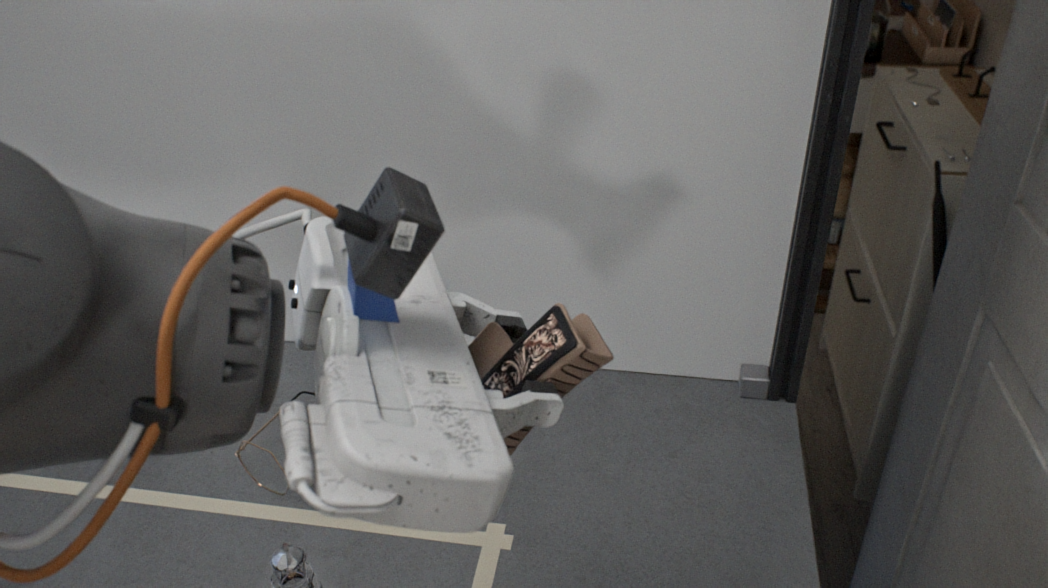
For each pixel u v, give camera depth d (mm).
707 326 943
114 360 336
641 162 852
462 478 355
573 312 962
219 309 358
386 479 349
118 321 337
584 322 465
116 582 764
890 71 2022
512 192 894
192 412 358
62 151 960
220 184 949
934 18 2157
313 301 442
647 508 822
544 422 439
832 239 2635
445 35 815
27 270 296
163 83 893
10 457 333
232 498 844
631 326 959
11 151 312
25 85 922
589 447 892
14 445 328
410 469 349
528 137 857
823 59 759
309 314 447
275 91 877
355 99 867
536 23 795
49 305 300
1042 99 954
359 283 381
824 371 2415
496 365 468
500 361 467
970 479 1109
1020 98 1007
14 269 293
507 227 917
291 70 861
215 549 792
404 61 836
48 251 302
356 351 397
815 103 782
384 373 397
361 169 909
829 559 1881
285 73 864
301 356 1031
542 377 444
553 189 884
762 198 851
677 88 805
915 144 1733
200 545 797
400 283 387
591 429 915
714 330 944
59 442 341
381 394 384
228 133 912
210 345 354
